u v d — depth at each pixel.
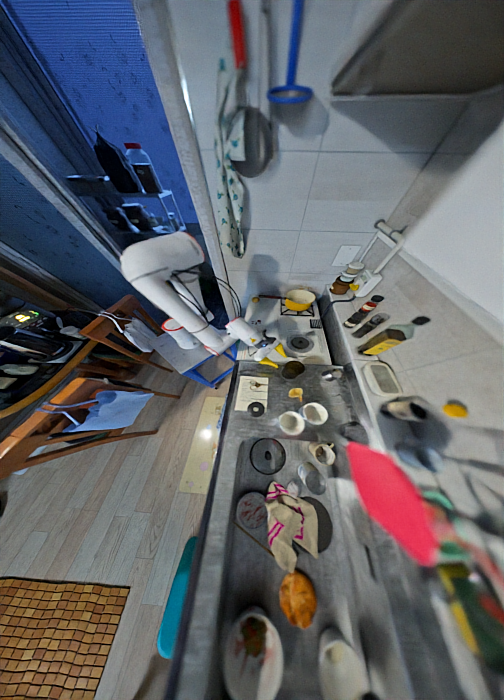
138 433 1.042
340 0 0.308
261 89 0.398
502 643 0.248
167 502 0.967
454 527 0.155
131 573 0.804
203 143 0.486
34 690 0.626
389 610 0.338
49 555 0.837
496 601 0.272
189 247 0.427
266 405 0.601
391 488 0.216
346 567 0.467
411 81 0.298
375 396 0.530
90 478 1.034
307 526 0.523
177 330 0.709
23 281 1.032
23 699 0.616
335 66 0.318
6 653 0.672
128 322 0.950
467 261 0.155
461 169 0.402
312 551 0.484
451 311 0.397
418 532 0.177
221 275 0.999
